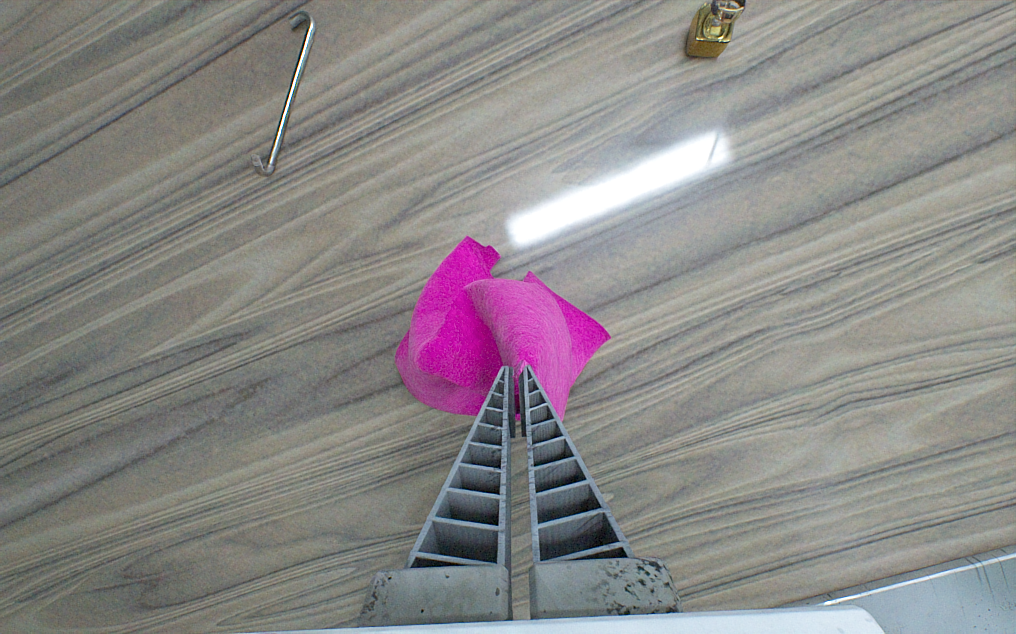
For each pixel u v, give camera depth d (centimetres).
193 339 38.2
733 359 33.7
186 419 39.4
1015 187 30.1
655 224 32.8
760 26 30.2
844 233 31.6
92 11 34.8
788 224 31.9
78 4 34.8
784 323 32.9
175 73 34.9
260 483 39.6
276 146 34.3
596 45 31.4
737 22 30.3
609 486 36.3
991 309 31.3
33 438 41.4
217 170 35.7
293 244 36.0
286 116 33.9
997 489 33.1
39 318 39.4
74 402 40.4
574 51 31.6
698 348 33.9
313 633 6.5
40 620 44.6
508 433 14.0
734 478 35.1
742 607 36.6
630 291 33.7
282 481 39.4
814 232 31.8
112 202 37.0
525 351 18.4
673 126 31.7
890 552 34.7
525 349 18.4
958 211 30.6
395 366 36.6
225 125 35.1
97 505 41.8
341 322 36.5
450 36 32.3
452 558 9.0
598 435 35.7
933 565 34.5
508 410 14.7
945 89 29.6
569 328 33.5
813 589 35.8
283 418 38.4
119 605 43.3
